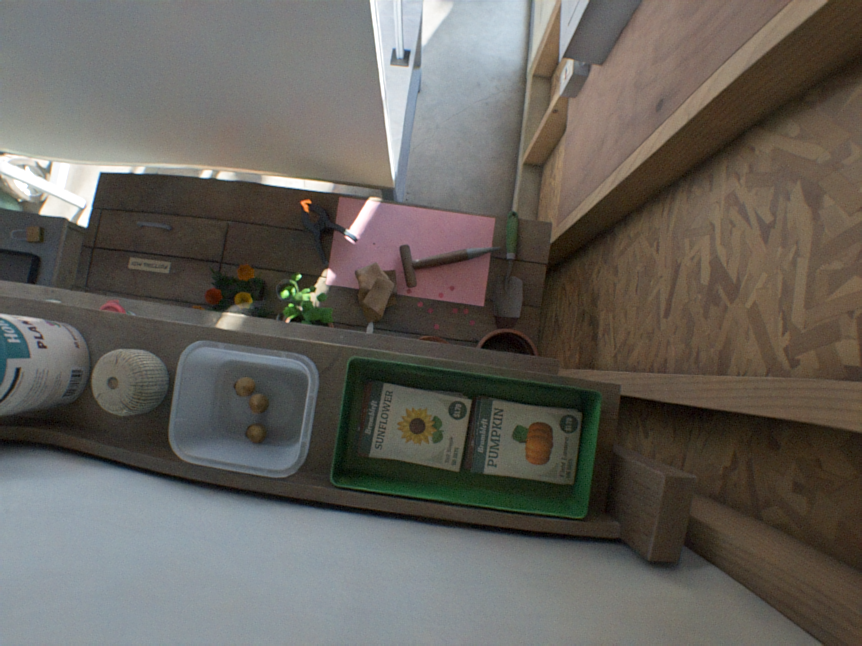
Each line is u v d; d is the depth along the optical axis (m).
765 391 0.407
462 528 0.493
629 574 0.405
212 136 1.171
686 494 0.423
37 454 0.476
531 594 0.353
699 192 0.728
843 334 0.423
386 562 0.383
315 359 0.551
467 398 0.544
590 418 0.516
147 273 1.204
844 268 0.433
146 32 0.734
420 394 0.533
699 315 0.697
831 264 0.445
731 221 0.629
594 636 0.288
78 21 0.751
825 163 0.474
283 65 0.826
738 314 0.594
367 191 2.123
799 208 0.492
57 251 1.167
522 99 2.160
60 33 0.793
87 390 0.546
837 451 0.416
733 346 0.598
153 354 0.539
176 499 0.441
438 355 0.801
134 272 1.204
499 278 1.193
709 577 0.402
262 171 1.395
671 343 0.773
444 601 0.328
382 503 0.490
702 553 0.455
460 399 0.532
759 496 0.493
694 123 0.612
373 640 0.263
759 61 0.477
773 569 0.367
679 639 0.293
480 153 2.139
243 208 1.217
